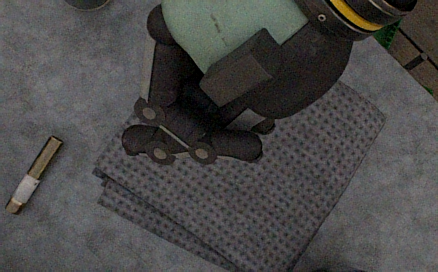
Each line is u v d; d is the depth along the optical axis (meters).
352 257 0.447
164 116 0.306
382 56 0.449
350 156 0.435
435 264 0.451
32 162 0.427
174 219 0.430
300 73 0.268
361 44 0.448
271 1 0.249
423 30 1.346
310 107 0.435
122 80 0.439
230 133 0.311
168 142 0.352
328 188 0.434
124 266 0.439
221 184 0.432
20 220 0.435
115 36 0.439
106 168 0.427
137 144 0.363
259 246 0.432
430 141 0.450
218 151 0.311
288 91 0.276
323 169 0.435
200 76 0.343
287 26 0.250
